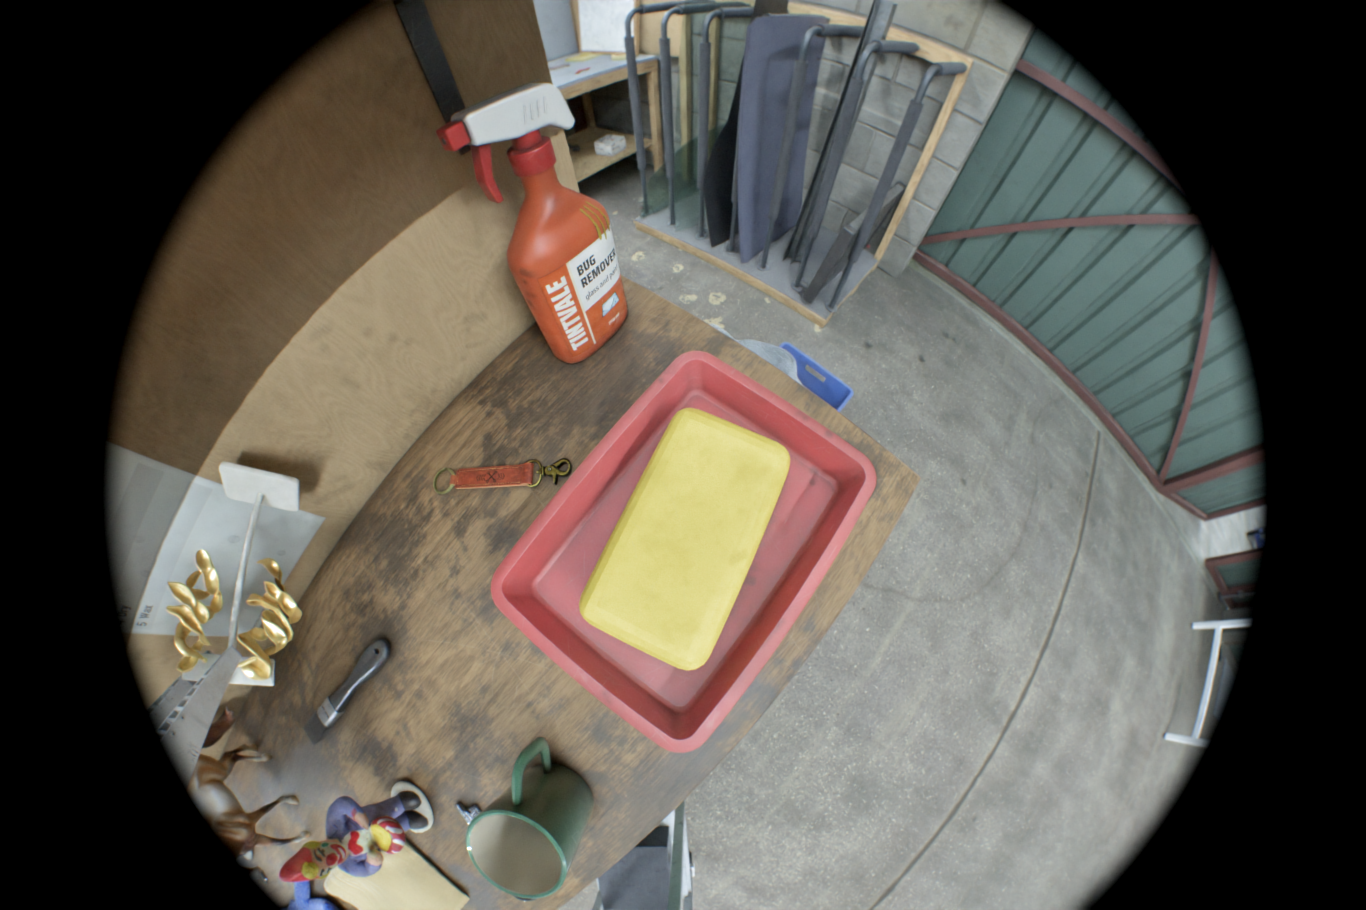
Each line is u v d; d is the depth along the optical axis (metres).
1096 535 1.181
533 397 0.375
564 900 0.222
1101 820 0.742
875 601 1.153
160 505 0.125
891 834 0.888
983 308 1.543
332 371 0.231
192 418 0.133
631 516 0.271
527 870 0.183
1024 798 0.864
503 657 0.298
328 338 0.211
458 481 0.344
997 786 0.900
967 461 1.300
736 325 1.492
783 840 0.911
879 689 1.063
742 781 0.987
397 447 0.348
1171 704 0.858
